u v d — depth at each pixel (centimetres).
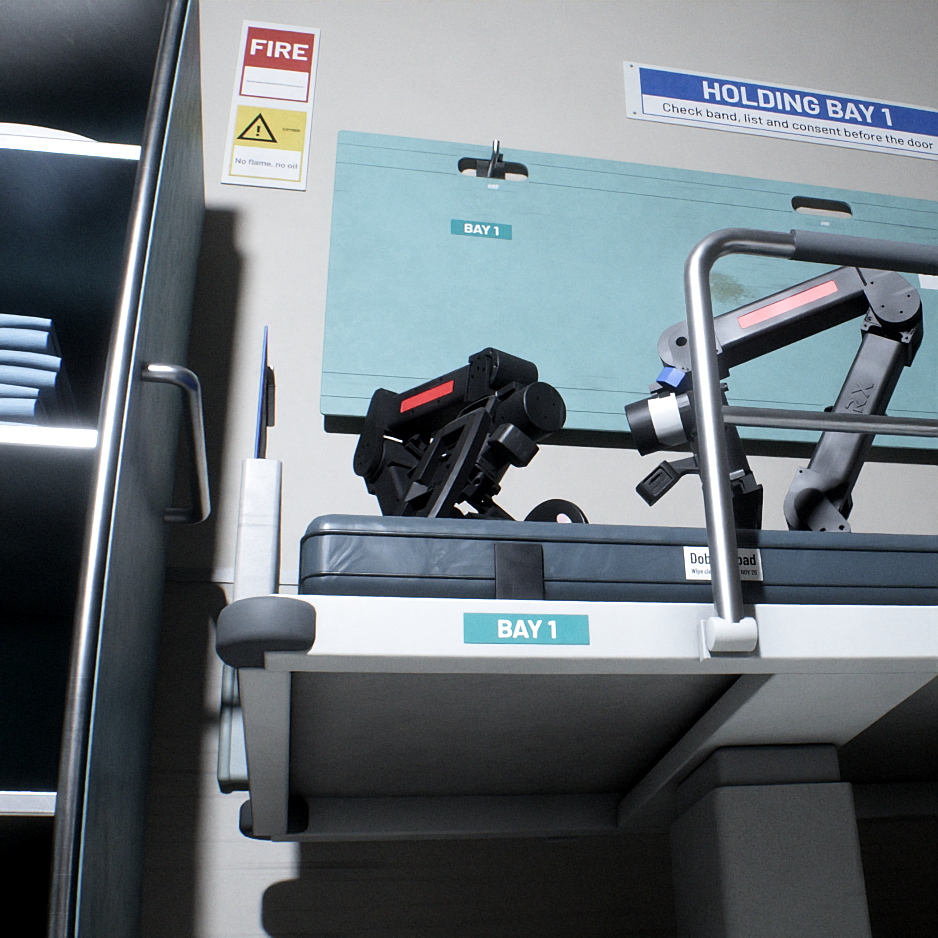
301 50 225.6
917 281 242.5
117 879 129.8
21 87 164.6
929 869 193.4
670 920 177.8
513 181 223.6
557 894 174.5
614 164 232.7
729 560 109.0
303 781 147.5
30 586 153.8
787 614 112.9
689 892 136.3
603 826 164.8
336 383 194.7
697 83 252.4
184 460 185.6
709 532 110.5
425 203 215.6
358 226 209.2
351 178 213.2
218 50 220.6
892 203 250.1
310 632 98.3
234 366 194.9
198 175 183.4
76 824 109.1
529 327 210.5
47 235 152.2
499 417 154.1
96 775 115.1
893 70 273.0
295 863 165.3
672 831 143.4
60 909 105.2
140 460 139.8
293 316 202.0
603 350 213.0
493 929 169.7
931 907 190.6
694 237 230.4
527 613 105.3
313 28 228.8
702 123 247.9
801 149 253.6
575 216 224.3
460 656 101.9
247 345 197.2
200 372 192.6
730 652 108.0
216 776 167.0
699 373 117.1
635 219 228.1
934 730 156.7
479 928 169.1
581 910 174.6
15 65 161.1
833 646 112.9
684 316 221.5
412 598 102.9
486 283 211.9
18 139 139.2
